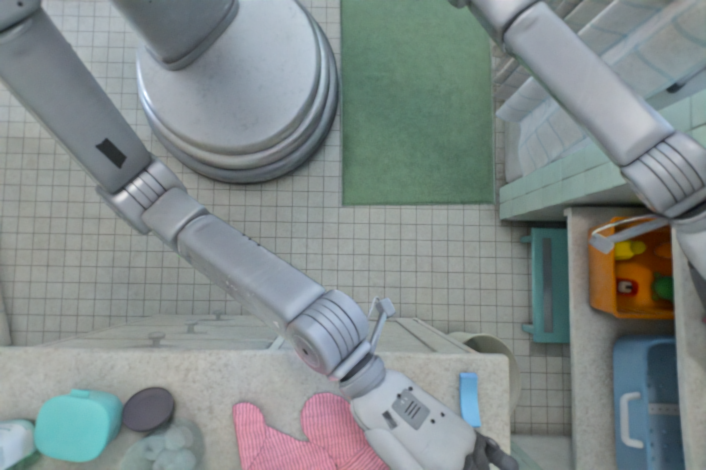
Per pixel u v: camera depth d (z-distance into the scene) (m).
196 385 0.792
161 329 1.171
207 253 0.727
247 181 1.582
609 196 1.124
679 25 0.799
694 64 0.835
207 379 0.793
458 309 1.637
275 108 1.399
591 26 0.993
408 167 1.667
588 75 0.675
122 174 0.775
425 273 1.646
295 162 1.556
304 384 0.793
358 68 1.693
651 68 0.893
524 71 1.338
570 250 1.240
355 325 0.618
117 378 0.792
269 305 0.645
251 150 1.410
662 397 1.174
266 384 0.792
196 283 1.638
